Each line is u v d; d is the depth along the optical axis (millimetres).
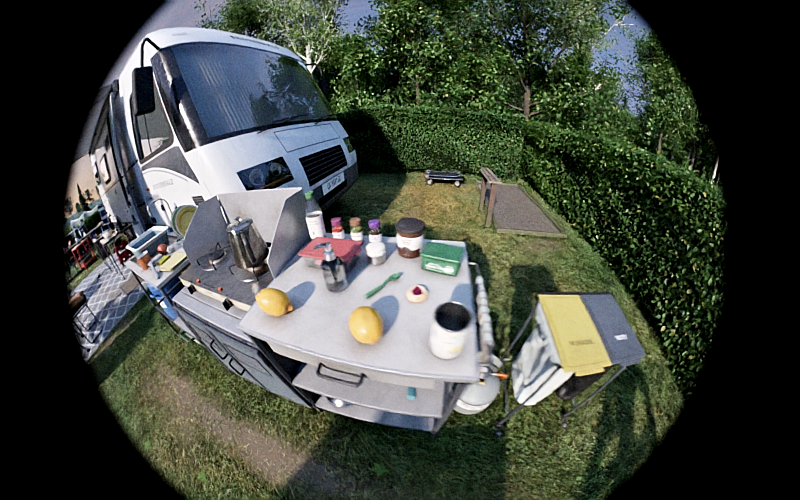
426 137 4188
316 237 761
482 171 2642
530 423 749
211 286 638
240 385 947
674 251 763
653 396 519
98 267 1827
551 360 528
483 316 555
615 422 546
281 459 631
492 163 4194
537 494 399
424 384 422
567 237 2255
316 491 520
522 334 1254
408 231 675
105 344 739
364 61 6189
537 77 5583
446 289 599
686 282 599
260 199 868
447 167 4494
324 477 591
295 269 697
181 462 386
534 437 676
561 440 601
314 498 486
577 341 512
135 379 671
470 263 764
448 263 625
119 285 1522
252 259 626
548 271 1786
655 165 898
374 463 674
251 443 664
